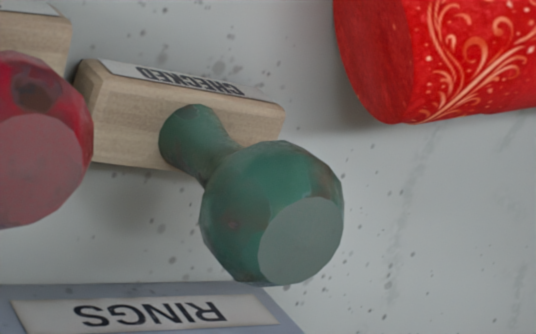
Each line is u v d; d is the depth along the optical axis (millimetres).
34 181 174
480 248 376
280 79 291
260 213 210
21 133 170
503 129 352
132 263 294
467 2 248
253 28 279
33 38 223
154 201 288
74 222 277
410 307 370
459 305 385
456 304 384
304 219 213
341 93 306
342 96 306
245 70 284
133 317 274
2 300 262
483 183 360
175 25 265
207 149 240
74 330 259
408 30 247
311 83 298
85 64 247
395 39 255
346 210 329
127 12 256
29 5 228
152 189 286
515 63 257
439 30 247
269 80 290
